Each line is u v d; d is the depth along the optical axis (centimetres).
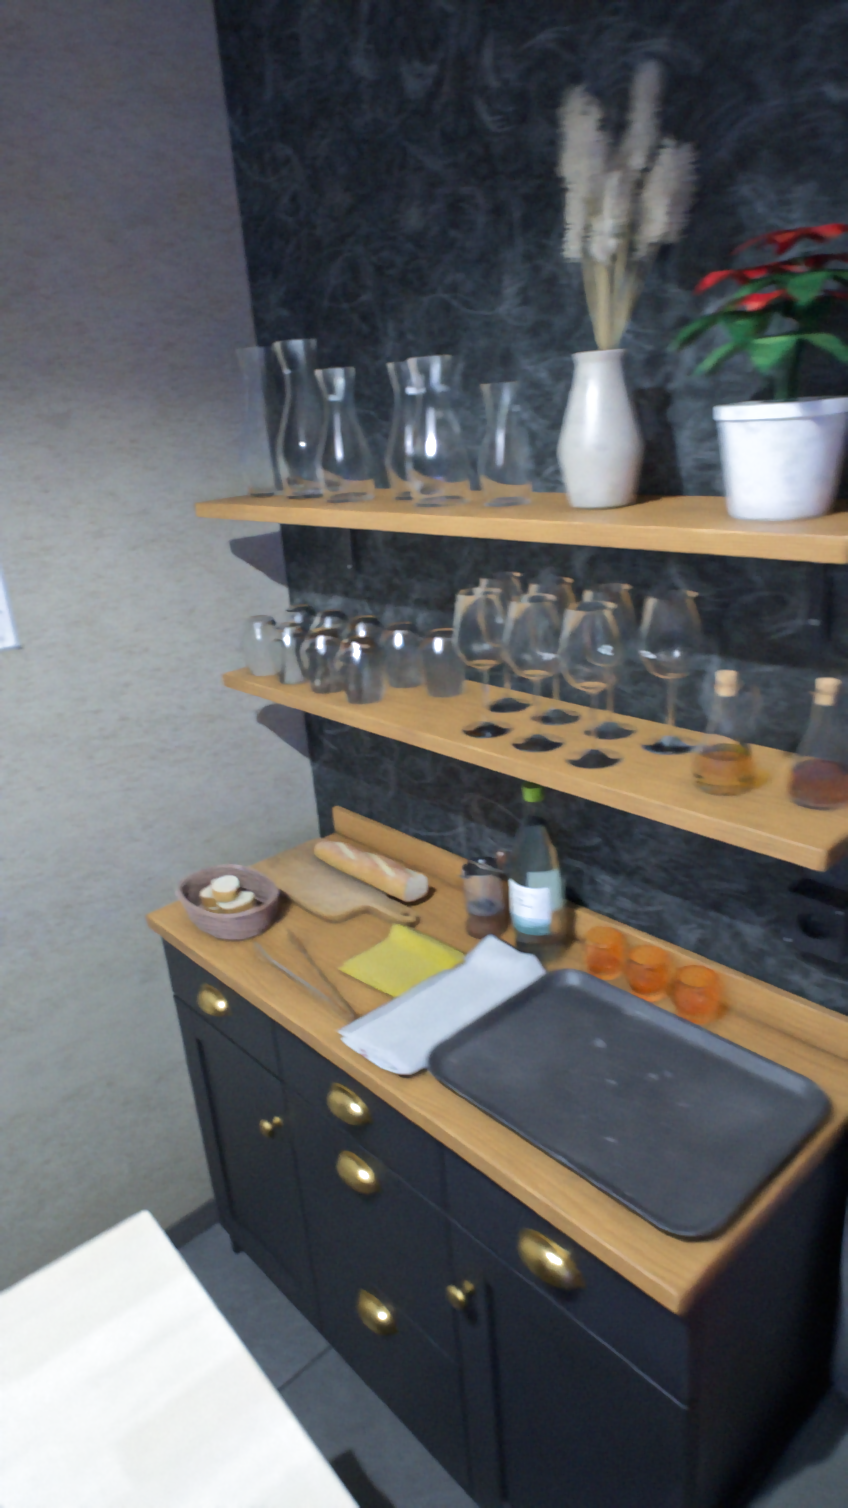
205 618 191.1
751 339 91.5
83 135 157.0
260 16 158.2
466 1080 132.6
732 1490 123.8
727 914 141.5
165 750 191.6
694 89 109.8
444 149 138.4
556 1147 119.7
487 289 140.2
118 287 165.9
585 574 142.3
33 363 159.5
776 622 121.8
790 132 103.6
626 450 115.3
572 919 163.0
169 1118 212.2
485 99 130.8
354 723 155.8
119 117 160.0
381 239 152.9
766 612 122.4
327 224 161.0
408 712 152.8
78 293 161.8
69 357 163.1
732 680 110.4
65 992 188.6
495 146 131.9
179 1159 216.6
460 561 161.3
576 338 131.4
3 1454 88.5
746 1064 130.4
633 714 143.4
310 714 210.6
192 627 189.7
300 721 212.4
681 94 111.0
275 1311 204.0
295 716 211.2
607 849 155.7
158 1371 94.9
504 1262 127.9
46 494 165.5
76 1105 195.8
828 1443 127.2
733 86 106.5
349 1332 176.2
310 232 164.7
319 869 192.5
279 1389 187.9
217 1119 197.6
